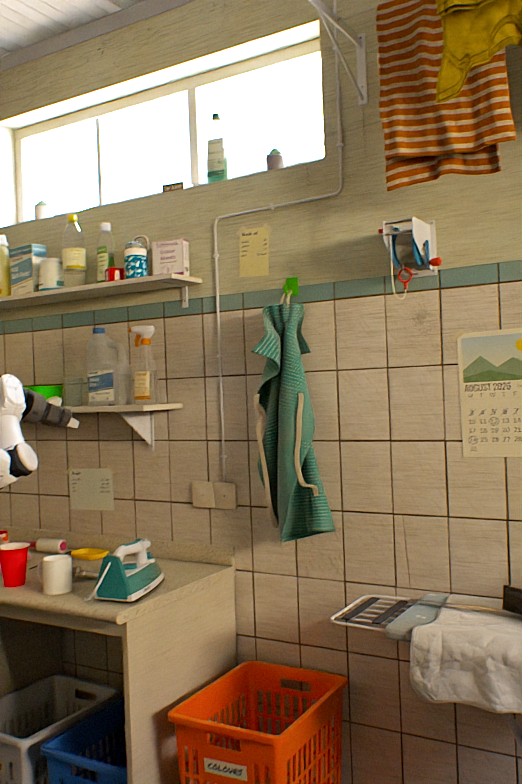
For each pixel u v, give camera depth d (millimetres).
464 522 1989
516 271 1907
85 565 2435
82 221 2665
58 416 2147
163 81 2562
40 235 2774
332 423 2181
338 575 2181
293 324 2163
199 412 2422
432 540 2036
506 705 1552
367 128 2106
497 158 1773
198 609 2190
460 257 1980
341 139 2147
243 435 2338
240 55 2386
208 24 2373
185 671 2127
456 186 1982
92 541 2649
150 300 2516
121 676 2618
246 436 2333
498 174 1926
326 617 2205
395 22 1862
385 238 1945
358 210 2125
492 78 1732
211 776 1885
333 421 2179
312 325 2207
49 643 2698
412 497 2062
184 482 2459
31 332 2809
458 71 1620
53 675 2660
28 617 2108
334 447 2179
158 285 2411
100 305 2631
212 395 2395
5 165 2935
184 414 2453
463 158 1830
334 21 1948
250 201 2307
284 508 2139
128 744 1926
